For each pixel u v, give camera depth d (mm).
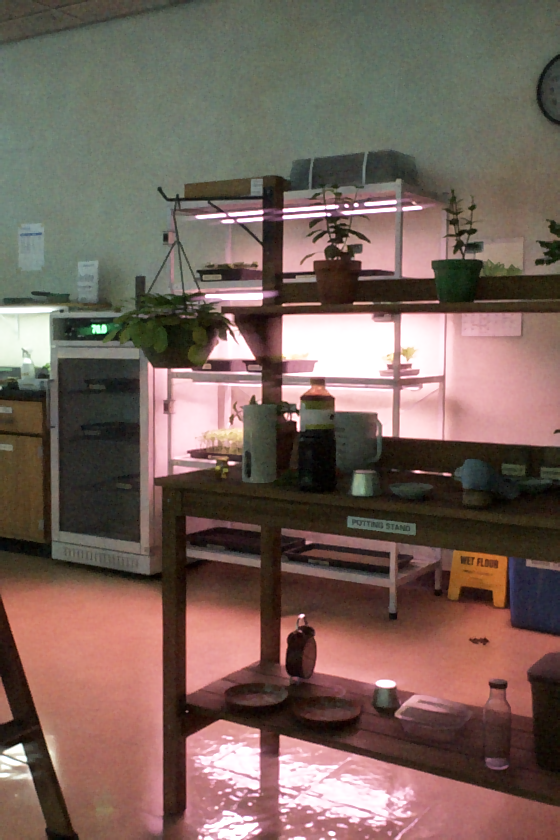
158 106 5361
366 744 2210
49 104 5793
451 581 4474
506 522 1911
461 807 2486
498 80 4341
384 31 4619
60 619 4130
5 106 5989
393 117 4621
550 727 2080
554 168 4232
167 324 2599
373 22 4646
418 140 4560
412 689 3328
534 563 3981
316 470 2160
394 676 3455
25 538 5256
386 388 4244
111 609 4288
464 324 4487
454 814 2449
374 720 2351
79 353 4942
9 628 2278
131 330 2631
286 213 4705
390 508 2044
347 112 4748
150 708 3141
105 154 5584
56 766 2709
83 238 5712
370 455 2468
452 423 4554
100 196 5623
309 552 4618
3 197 6045
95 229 5658
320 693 2528
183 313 2620
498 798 2536
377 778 2649
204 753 2802
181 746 2437
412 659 3641
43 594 4531
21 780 2622
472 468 1956
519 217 4327
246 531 4941
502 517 1915
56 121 5771
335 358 4865
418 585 4691
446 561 4612
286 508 2206
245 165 5081
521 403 4373
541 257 4286
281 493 2186
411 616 4210
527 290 2336
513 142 4322
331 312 2402
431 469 2496
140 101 5426
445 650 3750
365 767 2716
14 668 2268
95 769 2692
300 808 2476
